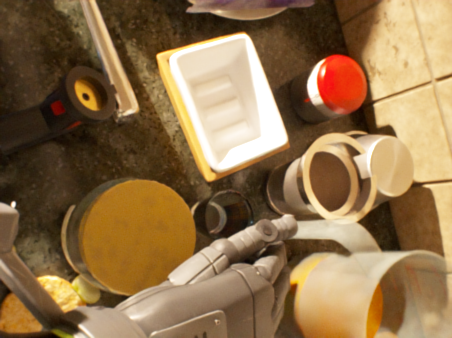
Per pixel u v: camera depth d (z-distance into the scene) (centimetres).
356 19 49.7
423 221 48.4
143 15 42.2
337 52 51.9
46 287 35.3
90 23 38.3
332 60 43.9
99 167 39.1
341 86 43.6
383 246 51.9
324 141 38.5
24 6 37.8
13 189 36.0
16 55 37.1
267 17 48.2
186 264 22.8
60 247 37.0
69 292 35.9
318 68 44.2
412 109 45.9
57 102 33.0
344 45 52.5
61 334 17.5
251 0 42.3
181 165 42.3
